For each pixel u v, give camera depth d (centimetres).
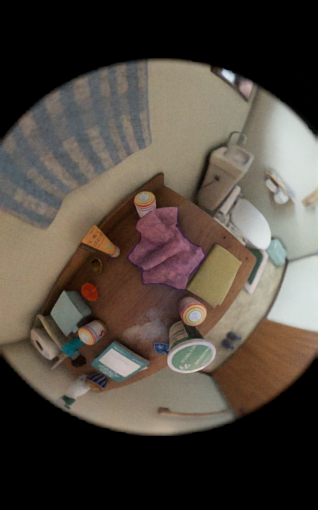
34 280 14.2
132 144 9.1
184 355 11.5
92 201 19.0
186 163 34.8
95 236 18.2
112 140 6.7
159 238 25.8
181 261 23.7
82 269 27.2
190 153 30.8
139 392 23.1
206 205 72.5
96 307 24.4
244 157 43.1
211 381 49.7
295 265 74.8
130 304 24.8
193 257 25.3
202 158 40.1
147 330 22.9
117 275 26.6
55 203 7.3
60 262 20.5
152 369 18.9
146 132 8.3
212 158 38.0
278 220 81.0
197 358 11.2
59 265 20.7
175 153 26.0
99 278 26.5
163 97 6.9
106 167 8.8
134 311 24.3
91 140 5.2
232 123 25.3
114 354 18.3
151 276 23.6
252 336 72.7
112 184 20.0
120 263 27.4
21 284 10.3
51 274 19.2
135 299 25.1
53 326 17.7
